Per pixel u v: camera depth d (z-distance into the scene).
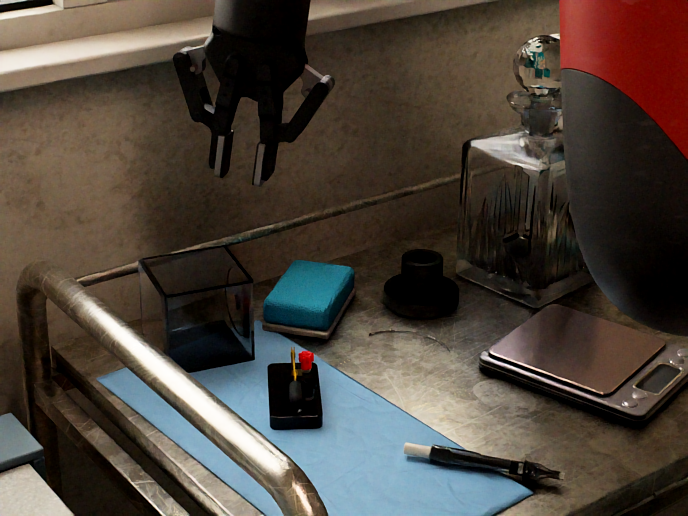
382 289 1.237
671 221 0.608
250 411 1.032
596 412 1.038
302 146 1.314
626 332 1.128
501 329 1.165
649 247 0.617
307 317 1.138
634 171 0.613
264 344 1.134
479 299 1.219
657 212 0.610
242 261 1.316
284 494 0.778
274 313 1.146
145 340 0.931
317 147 1.326
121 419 1.034
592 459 0.977
